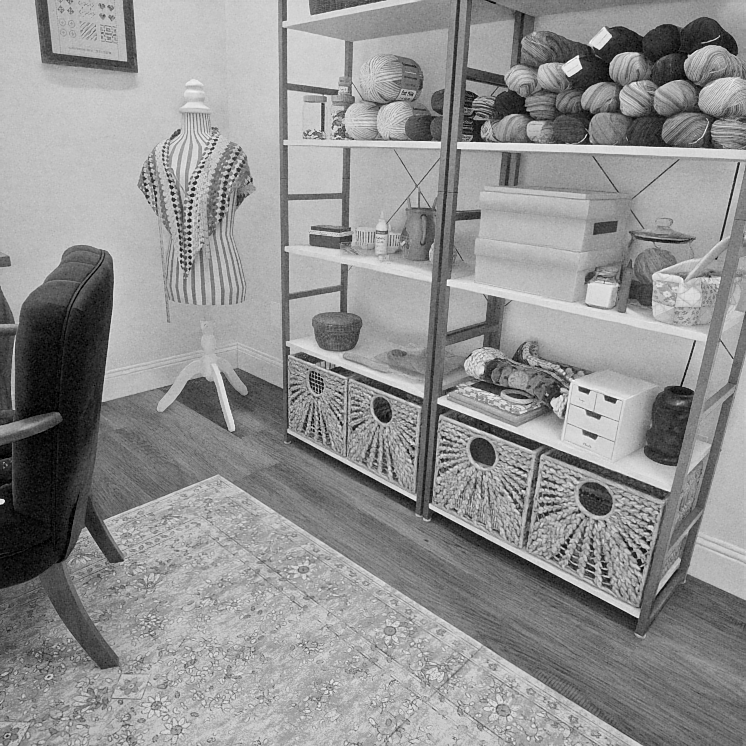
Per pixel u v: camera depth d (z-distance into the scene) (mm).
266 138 2496
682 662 1317
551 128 1317
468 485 1667
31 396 935
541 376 1529
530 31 1534
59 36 2077
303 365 2082
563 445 1421
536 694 1222
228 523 1756
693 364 1498
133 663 1256
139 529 1709
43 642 1296
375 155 2093
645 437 1421
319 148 2284
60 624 1349
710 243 1408
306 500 1901
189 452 2172
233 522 1762
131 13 2214
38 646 1285
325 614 1420
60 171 2218
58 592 1134
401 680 1245
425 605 1470
